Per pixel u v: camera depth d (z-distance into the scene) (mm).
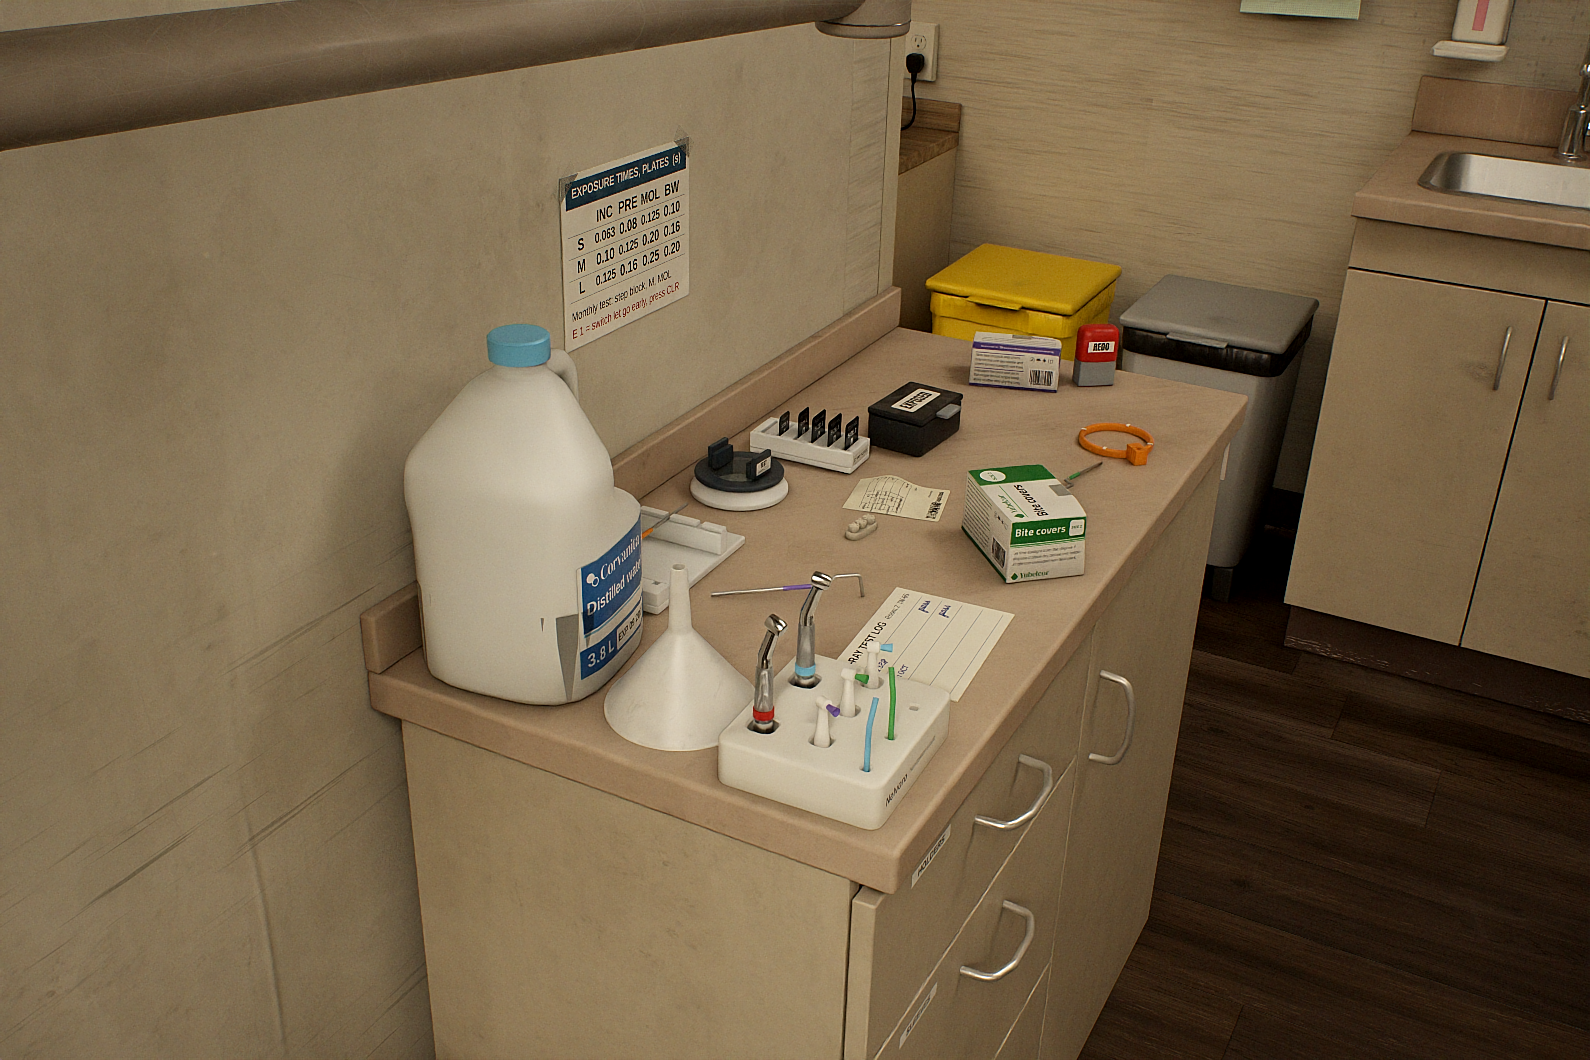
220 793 1098
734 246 1565
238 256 998
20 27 828
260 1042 1201
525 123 1224
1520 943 2249
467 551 1118
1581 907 2323
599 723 1149
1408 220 2507
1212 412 1724
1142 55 3161
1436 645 2841
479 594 1131
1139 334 2963
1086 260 3272
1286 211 3147
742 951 1135
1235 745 2678
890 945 1109
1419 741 2704
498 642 1144
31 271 868
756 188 1577
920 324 3474
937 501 1501
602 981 1224
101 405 931
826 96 1665
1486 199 2512
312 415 1091
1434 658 2852
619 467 1439
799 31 1580
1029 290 3080
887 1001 1135
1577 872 2396
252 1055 1196
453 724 1180
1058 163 3330
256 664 1100
